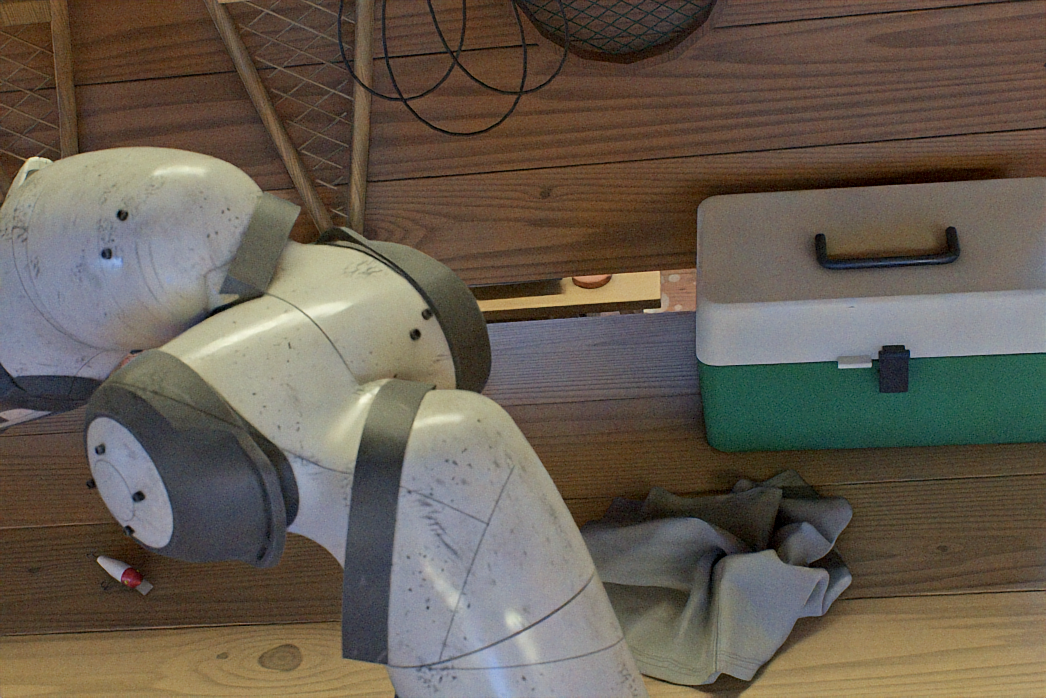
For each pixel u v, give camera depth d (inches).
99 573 62.01
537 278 69.78
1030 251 58.36
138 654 58.41
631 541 57.62
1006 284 57.05
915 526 58.27
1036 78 62.36
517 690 28.36
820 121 64.13
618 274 75.09
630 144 65.33
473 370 32.81
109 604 60.61
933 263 58.27
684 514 60.05
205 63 64.25
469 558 28.12
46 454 68.13
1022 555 56.52
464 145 65.85
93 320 33.00
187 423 28.74
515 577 28.30
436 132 65.55
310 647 57.57
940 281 57.68
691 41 61.11
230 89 64.91
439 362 32.06
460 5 61.98
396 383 30.29
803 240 60.74
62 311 33.48
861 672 53.45
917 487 59.80
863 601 55.83
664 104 64.09
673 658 54.47
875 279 58.28
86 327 33.45
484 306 74.52
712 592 56.40
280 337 30.28
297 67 64.11
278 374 29.77
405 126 65.47
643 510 59.75
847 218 61.48
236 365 29.67
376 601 28.64
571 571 29.07
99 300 32.32
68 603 60.95
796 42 62.05
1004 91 62.80
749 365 59.51
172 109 65.66
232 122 65.87
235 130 66.09
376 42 63.19
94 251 31.86
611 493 61.72
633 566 57.24
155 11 62.95
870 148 64.75
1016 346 57.78
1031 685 52.13
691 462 62.48
